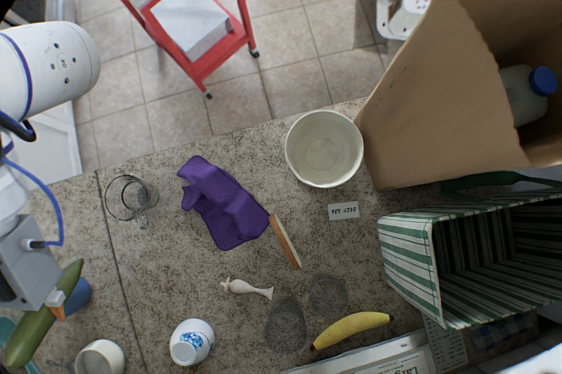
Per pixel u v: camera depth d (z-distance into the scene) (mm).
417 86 325
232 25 1336
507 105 206
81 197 606
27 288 255
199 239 600
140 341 591
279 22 1561
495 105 219
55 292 297
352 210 594
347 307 592
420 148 367
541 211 505
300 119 543
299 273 596
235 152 608
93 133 1540
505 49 450
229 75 1549
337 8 1563
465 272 568
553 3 303
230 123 1537
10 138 227
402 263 457
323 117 562
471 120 254
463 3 270
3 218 218
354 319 562
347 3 1565
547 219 492
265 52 1554
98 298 596
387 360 519
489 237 592
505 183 474
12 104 222
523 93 388
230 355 589
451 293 472
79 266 369
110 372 549
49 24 277
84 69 315
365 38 1554
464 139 272
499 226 593
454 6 215
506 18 328
